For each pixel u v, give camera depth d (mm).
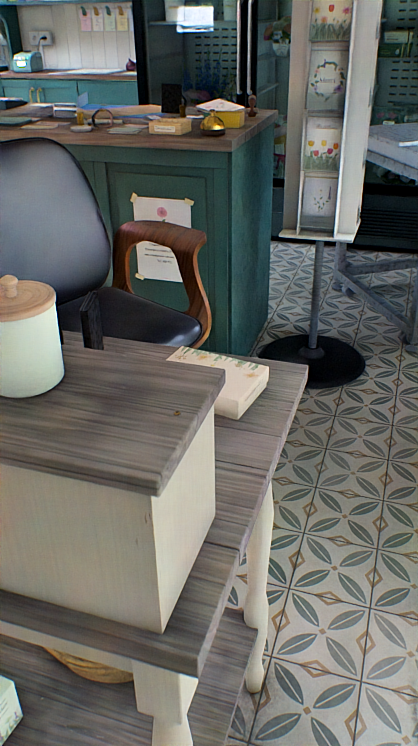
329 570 1636
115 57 4394
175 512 566
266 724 1289
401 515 1807
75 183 1709
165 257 2234
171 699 658
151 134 2059
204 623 590
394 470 1980
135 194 2153
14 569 605
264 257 2654
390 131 2760
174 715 671
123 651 586
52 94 4292
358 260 3598
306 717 1300
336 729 1277
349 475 1963
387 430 2166
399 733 1268
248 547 1140
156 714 681
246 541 701
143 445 519
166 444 520
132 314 1631
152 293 2325
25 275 1644
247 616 1228
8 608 613
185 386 598
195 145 1988
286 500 1869
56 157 1667
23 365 565
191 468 595
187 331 1587
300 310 3024
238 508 725
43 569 590
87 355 655
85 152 2131
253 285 2531
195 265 1648
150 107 2581
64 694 1121
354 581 1603
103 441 525
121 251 1815
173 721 678
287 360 2537
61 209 1693
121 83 4101
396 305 3056
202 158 2014
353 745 1249
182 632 582
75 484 519
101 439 527
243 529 695
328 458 2038
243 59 3427
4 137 2185
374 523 1781
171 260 2232
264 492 772
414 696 1335
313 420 2225
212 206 2096
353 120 2044
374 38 1916
